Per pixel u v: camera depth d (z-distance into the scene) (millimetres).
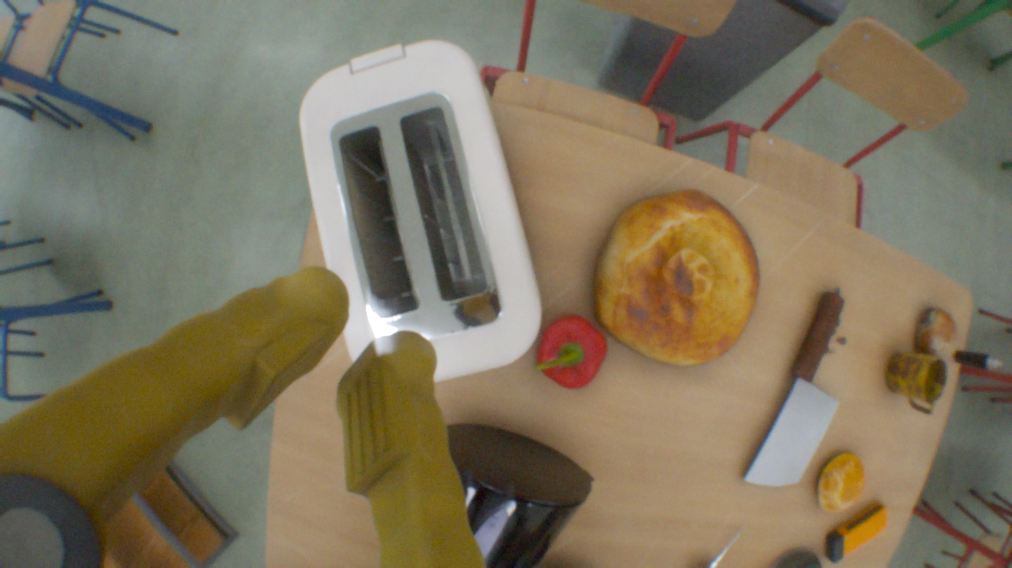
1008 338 1180
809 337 501
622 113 760
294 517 521
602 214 508
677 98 1032
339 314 100
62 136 1111
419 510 78
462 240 390
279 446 517
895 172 1145
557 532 393
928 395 454
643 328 473
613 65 975
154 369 53
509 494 354
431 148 447
